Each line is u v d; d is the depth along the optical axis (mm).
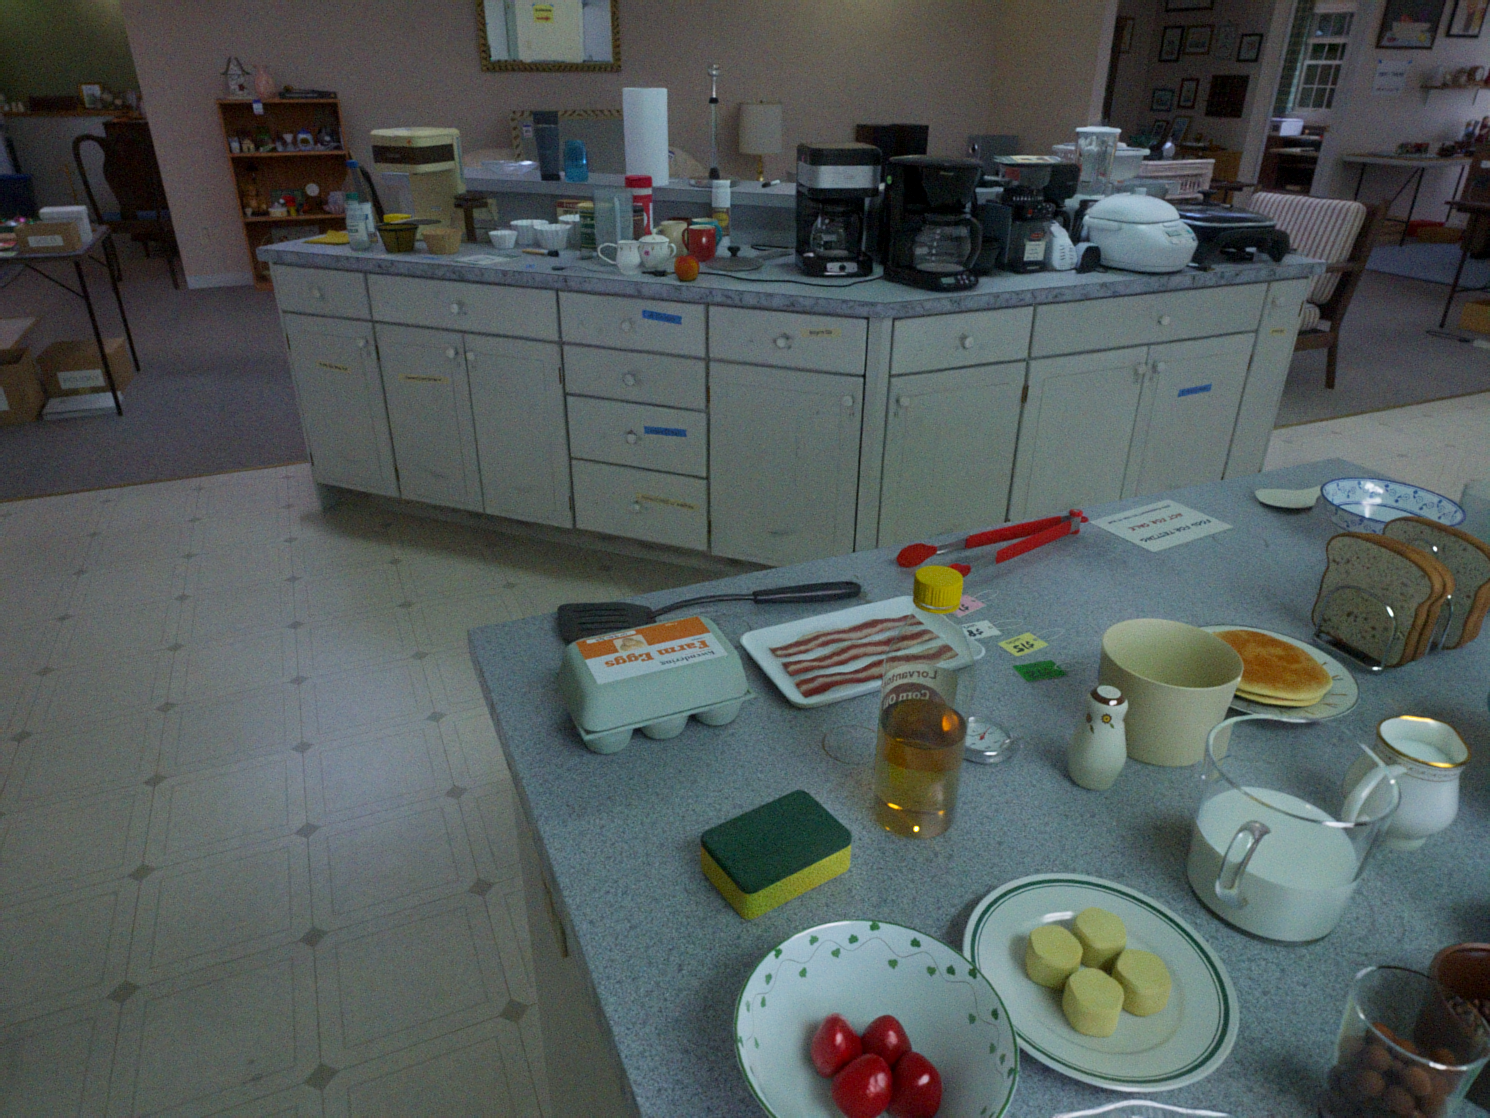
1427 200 9789
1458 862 729
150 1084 1544
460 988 1708
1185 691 782
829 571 1142
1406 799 714
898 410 2627
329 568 3123
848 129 8437
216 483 3746
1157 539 1223
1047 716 890
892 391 2594
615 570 3124
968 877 712
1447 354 5575
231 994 1694
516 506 3182
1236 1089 566
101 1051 1595
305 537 3326
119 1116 1497
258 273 7063
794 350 2612
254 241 6971
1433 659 981
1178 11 8930
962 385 2679
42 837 2033
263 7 6468
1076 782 804
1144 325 2856
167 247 6850
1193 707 790
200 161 6674
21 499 3590
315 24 6619
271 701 2471
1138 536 1231
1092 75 7707
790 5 7819
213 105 6576
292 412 4512
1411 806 713
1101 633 1021
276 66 6627
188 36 6373
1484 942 662
